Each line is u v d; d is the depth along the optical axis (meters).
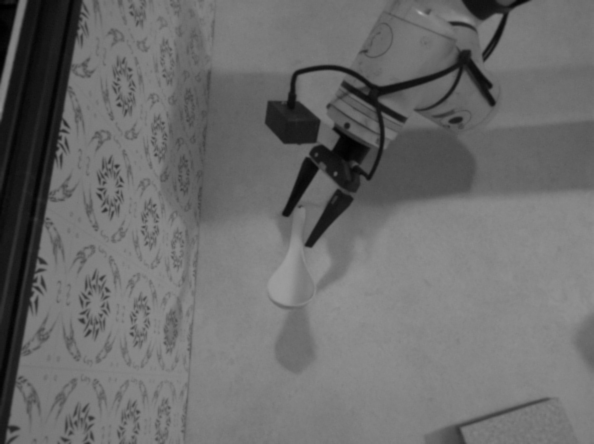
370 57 0.607
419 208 0.922
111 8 0.557
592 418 0.793
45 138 0.377
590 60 0.997
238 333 0.870
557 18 1.033
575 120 0.958
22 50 0.381
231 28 1.077
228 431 0.821
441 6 0.702
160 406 0.706
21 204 0.341
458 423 0.803
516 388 0.814
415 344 0.846
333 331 0.861
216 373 0.851
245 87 1.027
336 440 0.807
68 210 0.458
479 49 0.699
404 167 0.949
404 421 0.809
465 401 0.813
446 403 0.814
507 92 0.986
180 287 0.811
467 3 0.683
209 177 0.968
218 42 1.067
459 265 0.884
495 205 0.914
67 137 0.458
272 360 0.852
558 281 0.864
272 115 0.619
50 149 0.376
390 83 0.601
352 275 0.890
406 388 0.825
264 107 1.010
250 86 1.027
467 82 0.653
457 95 0.655
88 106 0.500
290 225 0.927
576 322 0.841
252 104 1.014
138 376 0.625
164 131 0.738
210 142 0.992
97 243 0.516
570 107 0.967
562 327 0.840
